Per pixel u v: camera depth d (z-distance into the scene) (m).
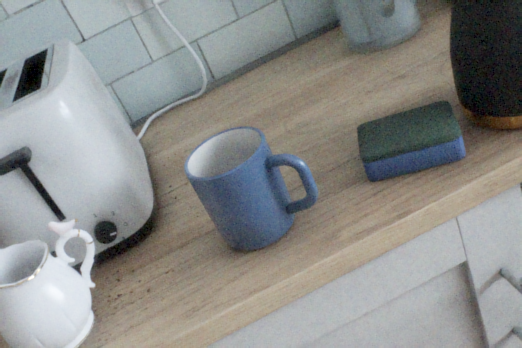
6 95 0.602
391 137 0.551
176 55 0.882
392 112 0.647
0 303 0.486
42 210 0.578
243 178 0.496
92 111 0.589
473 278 0.580
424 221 0.509
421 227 0.511
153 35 0.859
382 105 0.668
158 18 0.850
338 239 0.512
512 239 0.570
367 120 0.654
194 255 0.576
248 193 0.504
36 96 0.557
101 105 0.635
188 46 0.855
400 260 0.542
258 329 0.533
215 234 0.590
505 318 0.623
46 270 0.501
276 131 0.716
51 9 0.805
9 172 0.554
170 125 0.859
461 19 0.513
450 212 0.512
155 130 0.865
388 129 0.564
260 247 0.539
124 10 0.832
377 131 0.568
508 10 0.480
